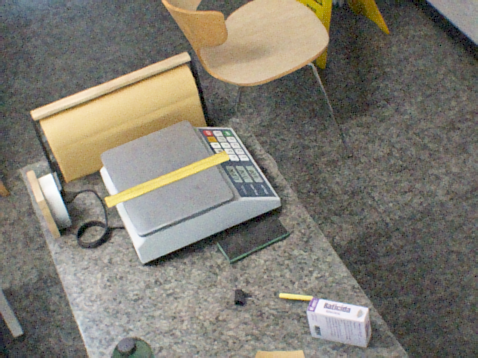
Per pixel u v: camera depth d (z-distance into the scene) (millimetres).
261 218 2332
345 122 3971
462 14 4087
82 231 2404
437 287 3278
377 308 3259
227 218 2285
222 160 2331
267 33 3773
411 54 4218
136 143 2439
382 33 4365
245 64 3676
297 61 3548
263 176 2379
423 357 3087
